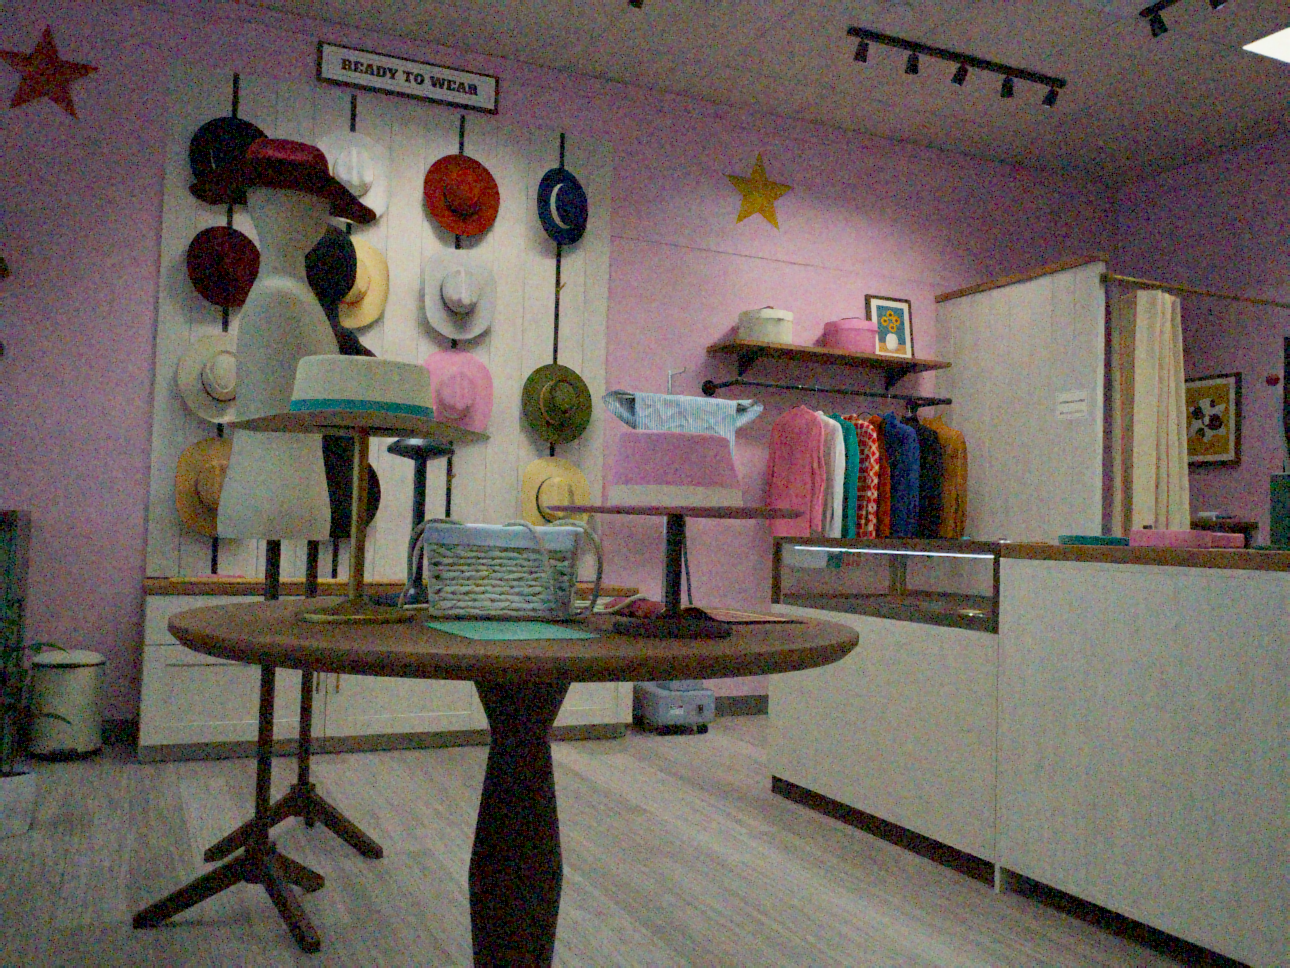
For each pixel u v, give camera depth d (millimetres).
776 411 5776
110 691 4467
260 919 2561
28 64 4367
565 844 3244
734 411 5269
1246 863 2285
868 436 5396
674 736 5013
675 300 5550
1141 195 6654
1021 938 2586
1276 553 2254
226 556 4637
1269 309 5875
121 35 4537
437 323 4973
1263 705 2266
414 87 4994
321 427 1719
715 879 2958
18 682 3077
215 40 4683
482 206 5085
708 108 5648
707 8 4655
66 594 4410
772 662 1408
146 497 4537
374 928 2525
